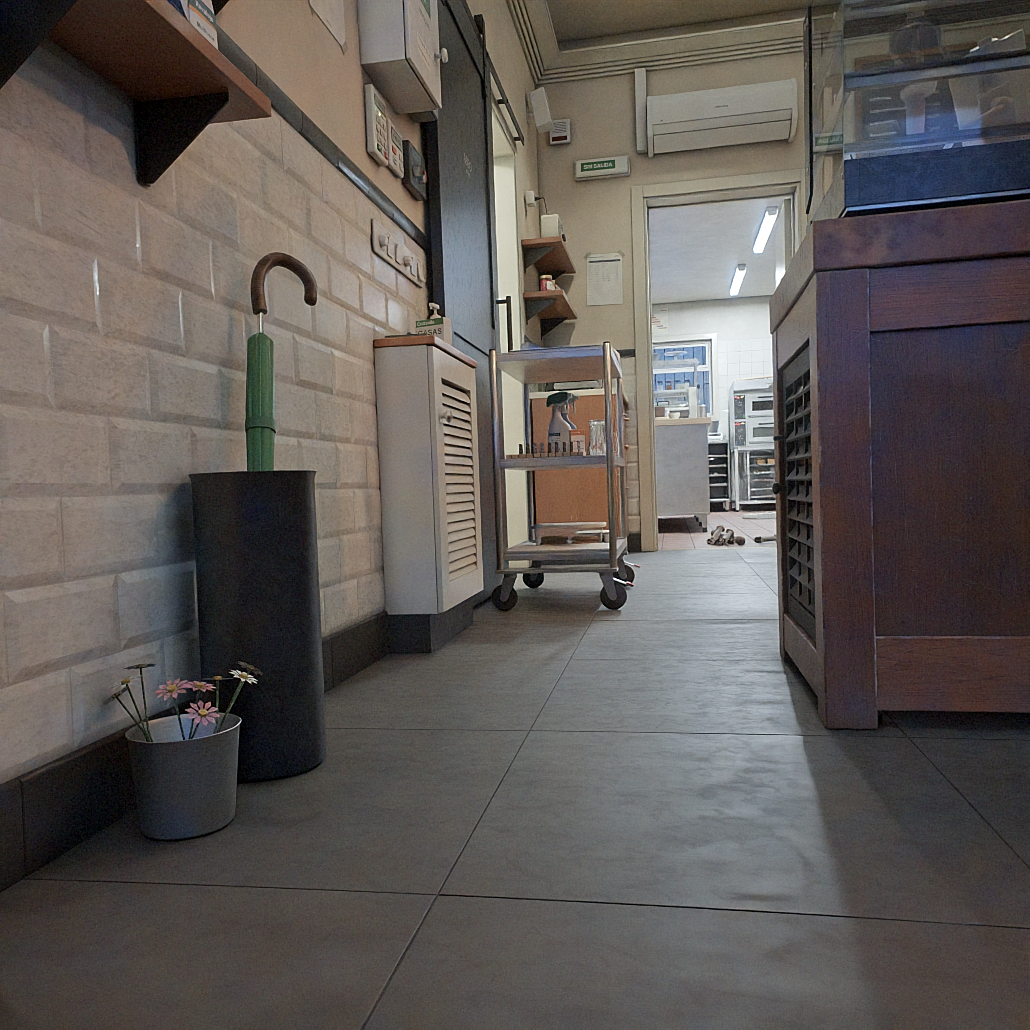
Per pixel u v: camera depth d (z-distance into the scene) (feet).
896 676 4.684
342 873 3.172
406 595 7.343
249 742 4.188
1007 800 3.662
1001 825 3.409
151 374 4.178
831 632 4.706
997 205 4.461
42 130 3.508
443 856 3.282
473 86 10.767
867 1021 2.224
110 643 3.808
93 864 3.351
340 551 6.467
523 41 15.520
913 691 4.672
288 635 4.242
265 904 2.960
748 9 16.200
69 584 3.577
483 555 10.380
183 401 4.425
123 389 3.949
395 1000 2.378
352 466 6.731
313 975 2.517
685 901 2.867
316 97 6.275
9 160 3.328
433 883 3.063
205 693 4.291
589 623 8.593
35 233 3.458
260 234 5.336
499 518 9.542
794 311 5.478
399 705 5.599
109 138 3.922
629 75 16.861
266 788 4.119
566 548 9.671
